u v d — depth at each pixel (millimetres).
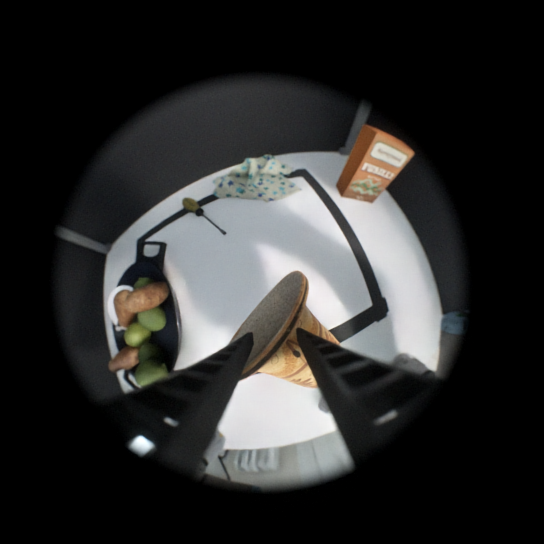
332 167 284
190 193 313
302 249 240
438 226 124
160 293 190
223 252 256
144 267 241
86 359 138
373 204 245
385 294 201
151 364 147
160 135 132
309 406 175
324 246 236
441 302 154
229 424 179
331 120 173
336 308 211
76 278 177
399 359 152
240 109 140
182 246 273
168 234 288
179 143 178
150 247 290
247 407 188
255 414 182
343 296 214
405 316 182
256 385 198
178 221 293
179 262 265
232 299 235
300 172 286
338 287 218
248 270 243
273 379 198
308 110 150
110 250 336
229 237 261
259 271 240
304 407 176
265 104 134
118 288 198
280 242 247
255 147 269
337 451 269
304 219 252
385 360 171
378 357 177
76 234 164
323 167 286
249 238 256
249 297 233
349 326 201
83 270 210
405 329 176
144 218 328
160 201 325
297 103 131
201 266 256
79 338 141
